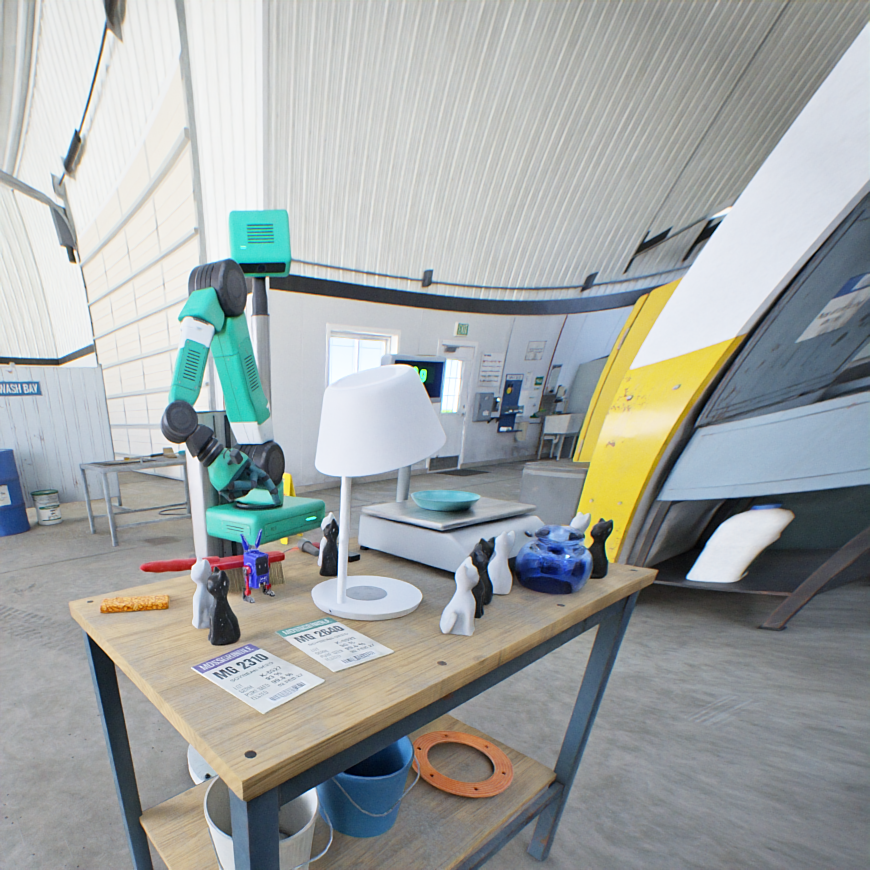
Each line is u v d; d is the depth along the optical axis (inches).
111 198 318.33
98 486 244.02
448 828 41.32
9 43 353.43
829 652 91.72
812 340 104.24
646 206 369.38
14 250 471.58
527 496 134.40
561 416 386.86
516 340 348.35
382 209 250.45
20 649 103.21
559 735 70.38
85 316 419.60
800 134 90.82
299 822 39.41
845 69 89.81
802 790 62.65
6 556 173.93
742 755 66.97
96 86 303.85
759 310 92.22
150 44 256.25
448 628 27.63
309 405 265.43
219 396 284.25
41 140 383.86
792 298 93.79
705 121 365.64
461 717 75.52
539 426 405.90
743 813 58.51
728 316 92.81
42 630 112.02
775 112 398.19
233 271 37.72
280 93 210.36
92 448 236.00
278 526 48.51
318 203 229.23
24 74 365.54
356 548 45.78
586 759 65.40
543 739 69.72
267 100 207.27
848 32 398.68
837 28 393.16
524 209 306.96
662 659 89.83
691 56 336.64
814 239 89.37
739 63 360.24
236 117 219.80
